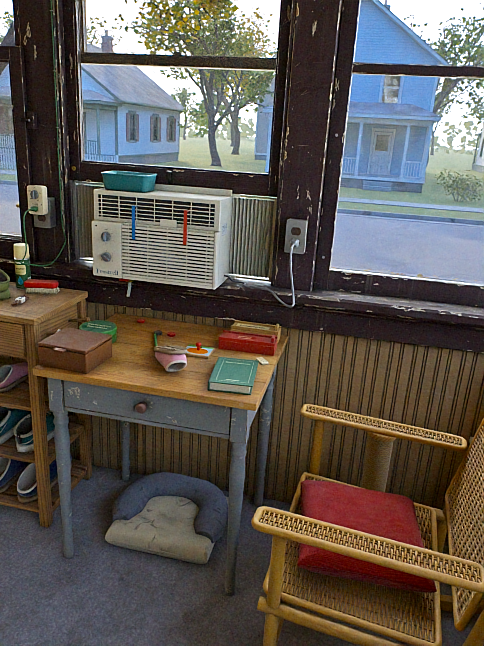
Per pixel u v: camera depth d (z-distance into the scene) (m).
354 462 2.169
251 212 2.010
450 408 2.011
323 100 1.788
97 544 2.009
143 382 1.618
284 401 2.157
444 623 1.763
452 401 2.001
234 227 2.049
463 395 1.985
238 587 1.856
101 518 2.143
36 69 1.975
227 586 1.807
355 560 1.339
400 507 1.515
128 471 2.373
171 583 1.856
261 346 1.865
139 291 2.133
